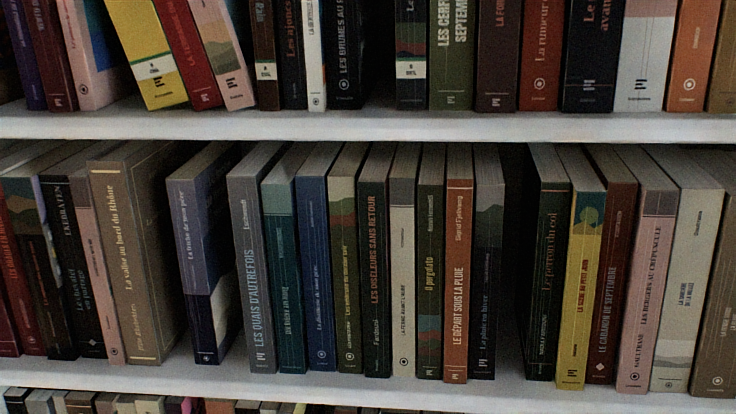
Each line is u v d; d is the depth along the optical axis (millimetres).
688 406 548
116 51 564
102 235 572
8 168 581
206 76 505
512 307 706
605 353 565
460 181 510
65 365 628
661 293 525
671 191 491
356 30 485
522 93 484
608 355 565
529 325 571
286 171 562
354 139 487
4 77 567
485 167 558
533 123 467
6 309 623
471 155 567
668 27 453
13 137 523
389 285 576
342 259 558
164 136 504
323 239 554
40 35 505
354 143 619
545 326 562
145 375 610
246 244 555
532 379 585
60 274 607
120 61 571
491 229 531
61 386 617
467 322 559
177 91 514
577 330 547
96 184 553
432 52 482
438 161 575
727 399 555
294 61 500
